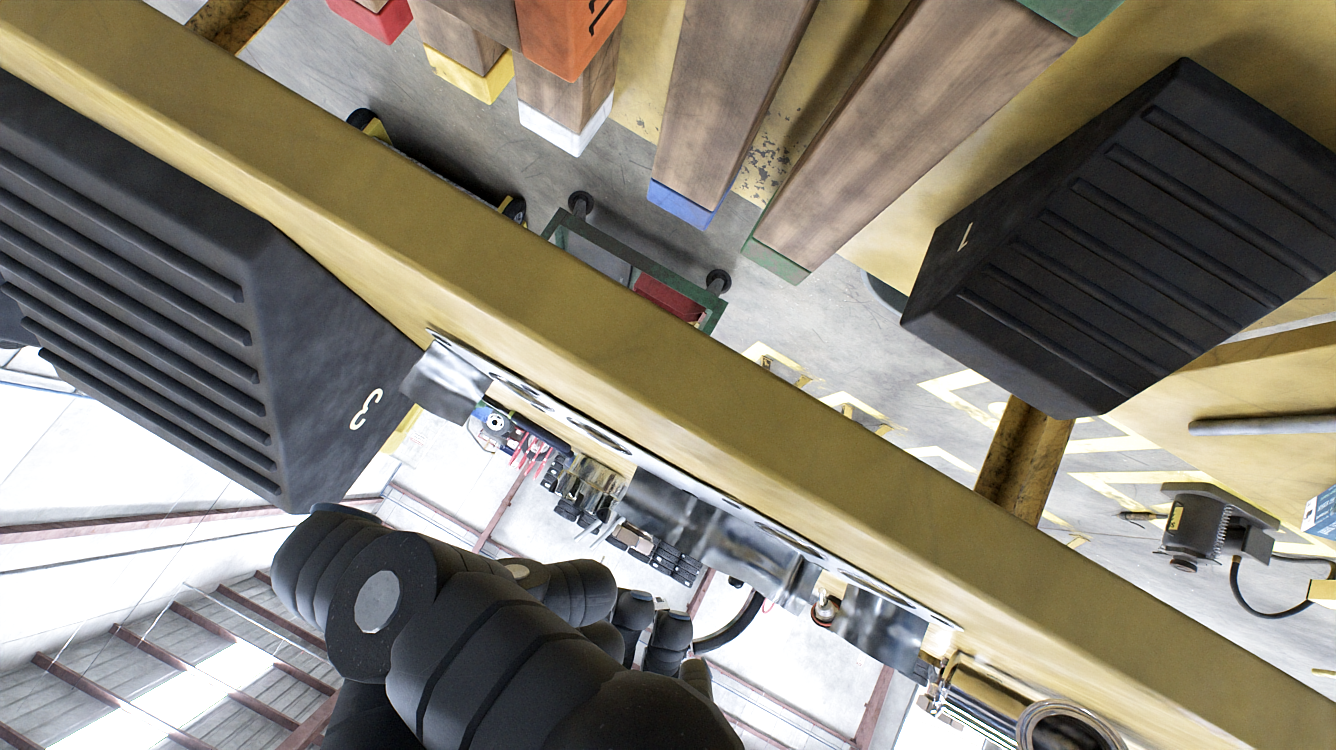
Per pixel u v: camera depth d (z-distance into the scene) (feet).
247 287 0.766
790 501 0.607
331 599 0.295
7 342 19.307
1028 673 0.946
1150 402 2.230
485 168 7.457
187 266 0.766
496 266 0.544
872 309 5.717
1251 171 1.207
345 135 0.546
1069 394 1.645
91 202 0.775
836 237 1.855
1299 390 1.808
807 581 1.089
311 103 0.548
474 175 7.855
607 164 5.827
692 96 1.613
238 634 40.517
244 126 0.533
